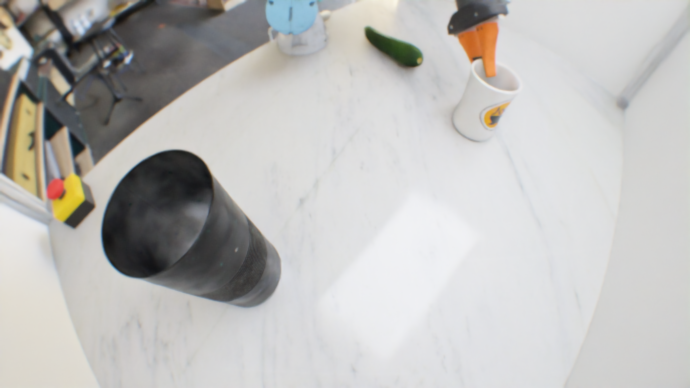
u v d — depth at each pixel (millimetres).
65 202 303
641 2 362
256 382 256
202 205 252
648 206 293
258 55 570
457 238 355
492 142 447
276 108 475
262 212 369
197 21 2300
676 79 315
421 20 679
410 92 505
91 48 2300
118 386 224
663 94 356
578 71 617
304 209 373
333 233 356
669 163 276
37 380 134
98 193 373
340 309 306
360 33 622
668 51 364
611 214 376
